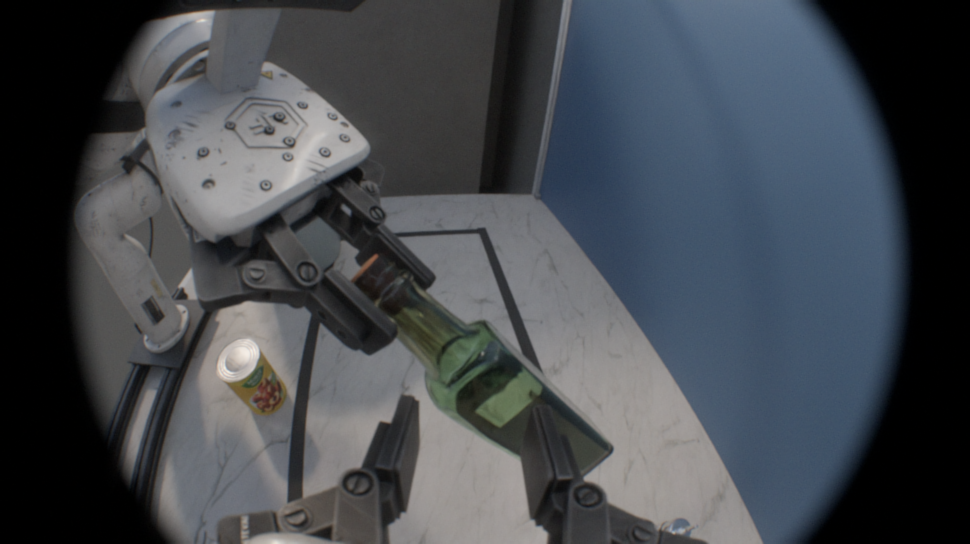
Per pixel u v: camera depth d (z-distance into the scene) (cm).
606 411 41.5
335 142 12.4
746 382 30.9
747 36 22.6
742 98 27.6
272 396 32.6
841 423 14.4
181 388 30.3
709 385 38.0
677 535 5.2
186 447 23.4
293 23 117.3
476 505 29.1
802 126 19.8
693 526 15.9
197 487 19.8
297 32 122.2
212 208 7.1
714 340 38.0
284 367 40.2
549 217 91.8
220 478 22.6
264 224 9.7
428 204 90.3
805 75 16.7
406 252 14.3
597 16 53.9
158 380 29.1
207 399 31.0
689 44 33.3
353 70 150.2
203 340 39.2
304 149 10.9
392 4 128.2
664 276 49.7
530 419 10.8
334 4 9.5
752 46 22.6
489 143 275.4
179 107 6.6
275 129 10.2
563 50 72.0
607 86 58.0
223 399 32.2
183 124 6.7
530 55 172.6
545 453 8.3
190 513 16.3
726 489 28.0
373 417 37.1
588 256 75.7
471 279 64.2
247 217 8.1
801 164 21.4
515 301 60.2
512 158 229.7
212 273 7.9
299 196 10.4
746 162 29.9
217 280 8.0
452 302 58.1
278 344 43.4
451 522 26.9
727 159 33.1
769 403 26.2
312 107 12.3
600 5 51.5
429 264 66.7
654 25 38.9
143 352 28.7
